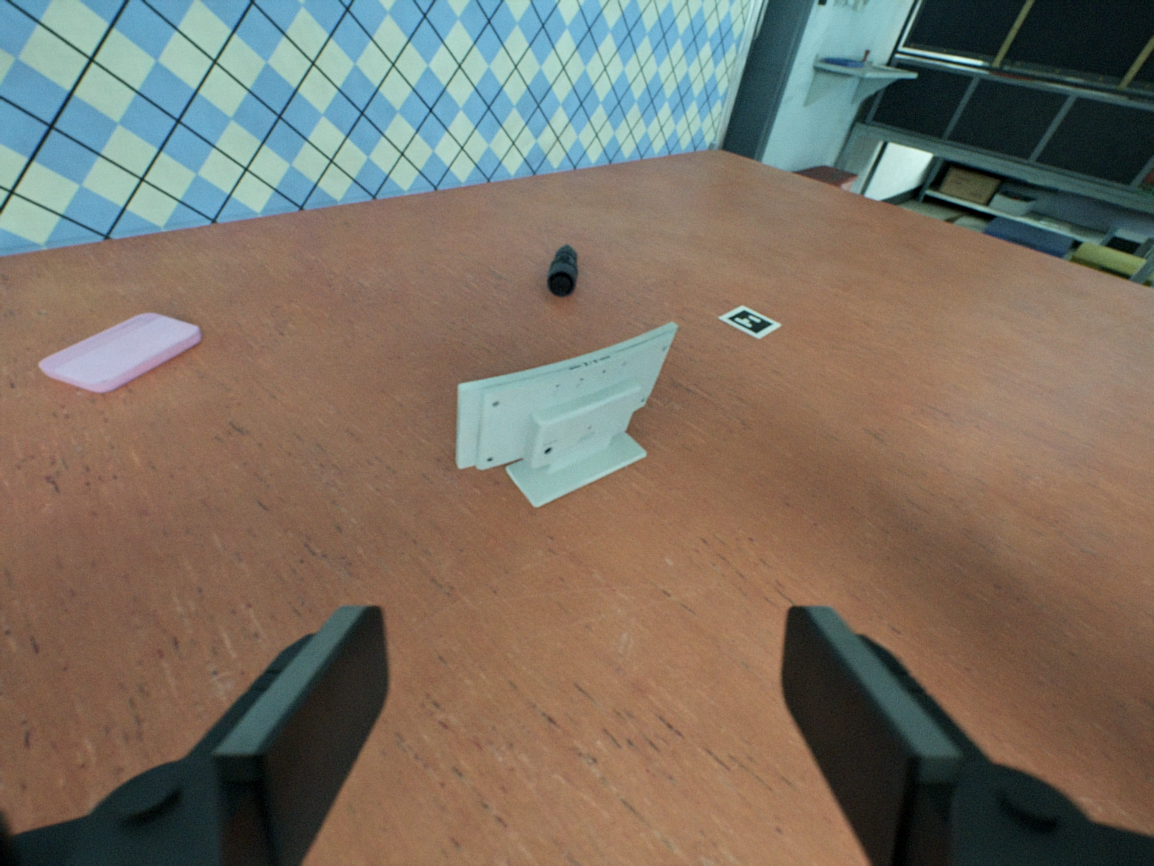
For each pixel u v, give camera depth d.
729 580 0.349
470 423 0.335
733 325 0.628
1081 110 2.460
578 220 0.837
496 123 0.876
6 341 0.442
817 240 0.910
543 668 0.290
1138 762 0.291
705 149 1.356
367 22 0.665
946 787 0.062
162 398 0.413
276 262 0.606
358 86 0.697
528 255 0.709
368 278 0.604
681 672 0.298
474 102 0.828
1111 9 2.280
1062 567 0.396
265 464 0.375
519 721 0.268
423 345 0.515
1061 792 0.056
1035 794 0.054
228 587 0.302
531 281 0.651
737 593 0.342
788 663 0.098
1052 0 2.388
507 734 0.262
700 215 0.934
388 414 0.432
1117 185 2.475
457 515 0.362
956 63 2.699
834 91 2.780
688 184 1.080
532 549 0.348
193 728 0.248
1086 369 0.657
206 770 0.059
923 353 0.635
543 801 0.243
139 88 0.550
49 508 0.327
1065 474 0.485
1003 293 0.825
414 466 0.392
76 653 0.266
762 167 1.281
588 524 0.370
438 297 0.591
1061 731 0.299
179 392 0.421
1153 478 0.497
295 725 0.069
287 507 0.350
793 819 0.250
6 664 0.258
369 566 0.324
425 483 0.380
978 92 2.685
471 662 0.287
